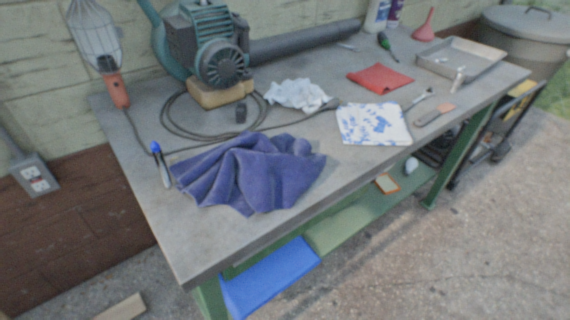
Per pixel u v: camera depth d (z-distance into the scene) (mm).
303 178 581
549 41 1578
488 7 1897
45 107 785
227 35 716
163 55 761
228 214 551
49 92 771
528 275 1324
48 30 700
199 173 570
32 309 1139
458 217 1542
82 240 1097
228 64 719
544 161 1897
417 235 1451
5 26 654
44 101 776
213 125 748
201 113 784
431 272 1314
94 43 709
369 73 982
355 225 1239
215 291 623
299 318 1152
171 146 683
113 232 1164
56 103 795
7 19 650
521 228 1509
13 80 714
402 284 1268
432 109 846
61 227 1014
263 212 558
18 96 737
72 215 1013
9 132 769
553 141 2056
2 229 899
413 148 752
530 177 1784
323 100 803
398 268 1321
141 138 700
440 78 988
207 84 729
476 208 1591
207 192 577
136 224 1213
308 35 1033
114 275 1245
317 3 1131
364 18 1339
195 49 694
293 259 1090
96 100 808
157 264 1288
